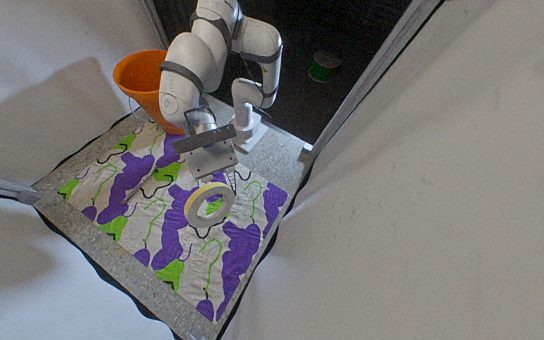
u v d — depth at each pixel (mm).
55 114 609
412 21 313
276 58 403
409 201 112
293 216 450
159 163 727
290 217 485
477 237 72
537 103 68
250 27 365
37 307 350
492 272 62
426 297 77
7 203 546
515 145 70
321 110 2022
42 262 441
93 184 666
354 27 2892
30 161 610
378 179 151
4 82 484
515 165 68
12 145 558
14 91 507
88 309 407
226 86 1946
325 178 407
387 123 229
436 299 73
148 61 654
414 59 281
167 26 1056
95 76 648
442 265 78
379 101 347
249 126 746
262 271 453
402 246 104
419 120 160
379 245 122
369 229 141
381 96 350
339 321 114
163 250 584
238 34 374
